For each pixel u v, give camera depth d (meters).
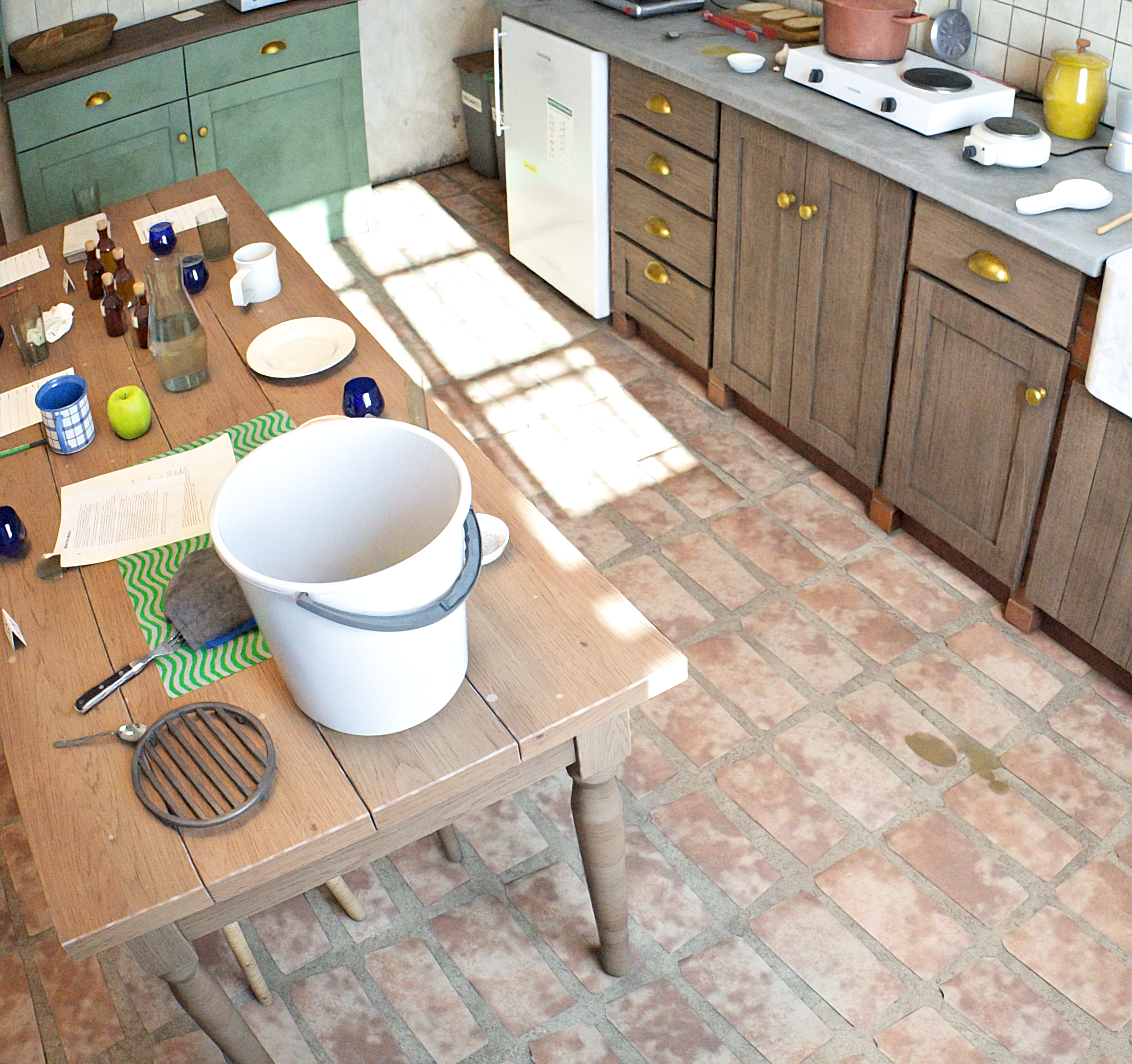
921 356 2.385
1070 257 1.959
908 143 2.305
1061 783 2.109
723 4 3.212
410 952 1.688
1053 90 2.370
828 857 1.948
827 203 2.458
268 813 1.039
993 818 2.033
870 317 2.468
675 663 1.283
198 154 3.289
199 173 3.323
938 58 2.841
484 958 1.701
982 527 2.423
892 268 2.364
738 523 2.708
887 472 2.598
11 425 1.539
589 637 1.306
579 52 2.974
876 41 2.465
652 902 1.837
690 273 2.950
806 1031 1.644
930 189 2.163
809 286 2.593
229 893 0.973
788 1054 1.606
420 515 1.247
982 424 2.323
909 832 2.000
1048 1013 1.680
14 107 2.733
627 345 3.352
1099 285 1.992
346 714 1.115
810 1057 1.605
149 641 1.211
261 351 1.739
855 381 2.592
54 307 1.821
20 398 1.604
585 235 3.262
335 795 1.074
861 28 2.446
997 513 2.374
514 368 3.207
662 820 1.988
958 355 2.311
